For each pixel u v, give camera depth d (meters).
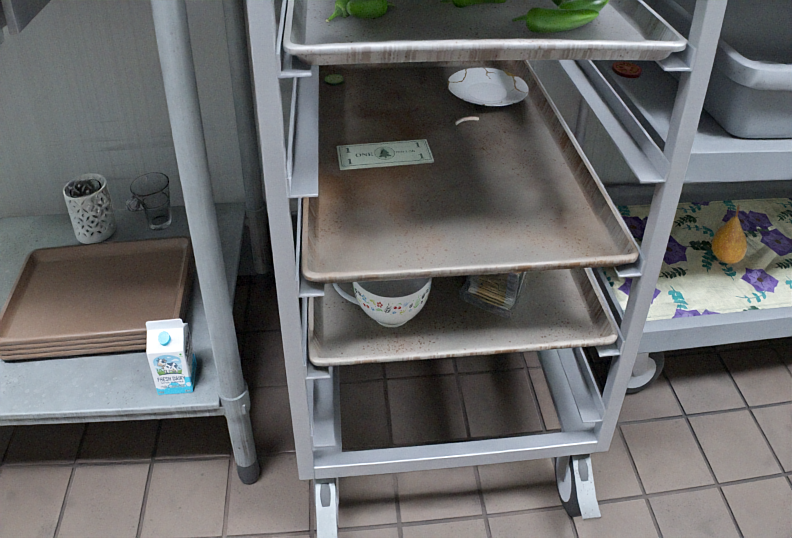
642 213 1.506
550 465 1.215
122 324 1.126
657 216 0.805
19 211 1.473
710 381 1.369
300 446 0.965
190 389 1.057
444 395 1.340
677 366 1.402
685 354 1.434
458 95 1.199
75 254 1.263
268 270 1.541
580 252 0.883
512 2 0.836
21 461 1.192
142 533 1.095
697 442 1.255
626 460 1.221
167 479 1.178
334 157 1.060
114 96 1.353
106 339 1.092
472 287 1.009
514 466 1.214
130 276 1.223
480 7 0.817
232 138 1.439
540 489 1.176
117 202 1.492
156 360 1.014
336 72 1.311
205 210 0.859
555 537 1.105
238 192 1.514
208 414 1.063
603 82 0.941
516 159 1.064
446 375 1.386
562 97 1.466
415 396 1.337
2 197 1.448
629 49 0.679
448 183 1.006
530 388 1.361
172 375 1.035
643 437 1.261
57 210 1.484
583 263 0.832
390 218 0.935
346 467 1.002
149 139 1.417
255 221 1.451
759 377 1.376
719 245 1.341
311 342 0.905
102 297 1.178
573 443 1.034
